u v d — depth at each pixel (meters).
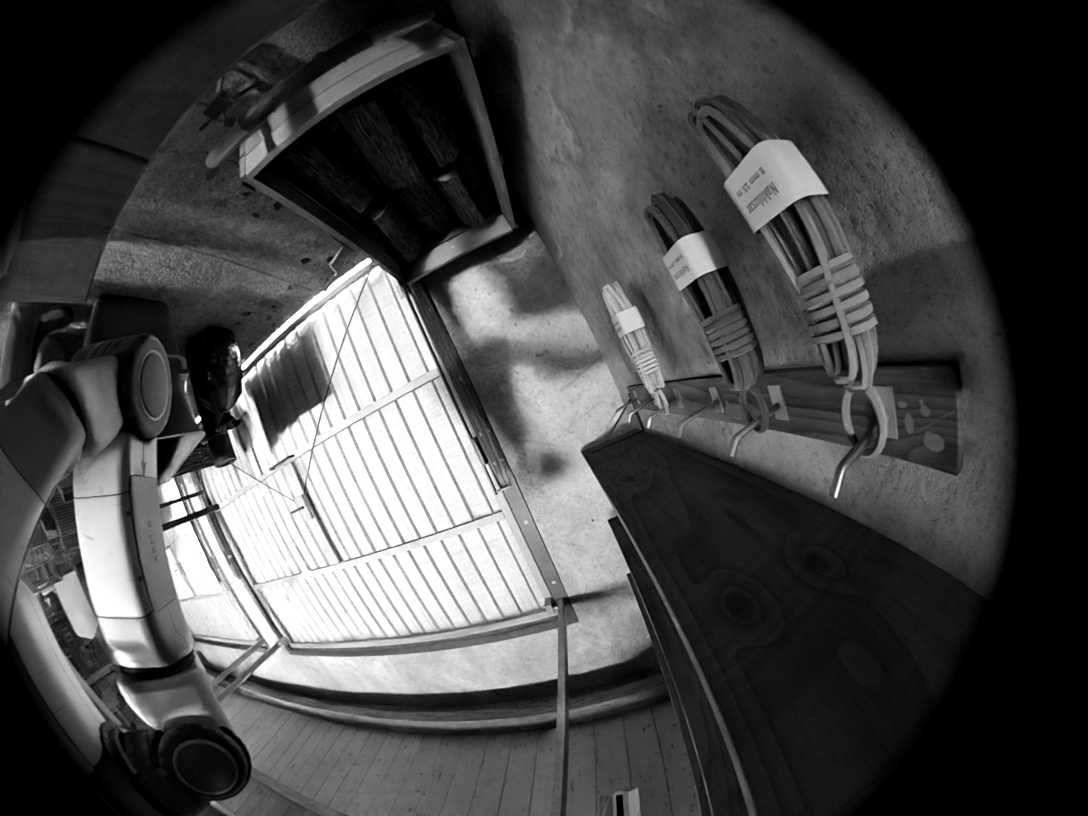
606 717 1.152
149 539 0.142
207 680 0.134
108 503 0.107
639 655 1.345
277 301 1.202
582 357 1.187
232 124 0.298
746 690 0.125
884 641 0.059
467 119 0.520
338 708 1.622
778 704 0.095
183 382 1.226
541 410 1.250
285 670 2.024
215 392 1.022
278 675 2.091
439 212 0.866
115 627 0.085
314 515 1.596
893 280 0.065
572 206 0.623
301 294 1.267
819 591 0.149
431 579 1.555
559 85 0.279
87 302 0.345
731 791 0.134
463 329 1.255
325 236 0.980
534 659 1.457
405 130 0.471
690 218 0.231
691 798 0.478
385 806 0.832
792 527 0.241
